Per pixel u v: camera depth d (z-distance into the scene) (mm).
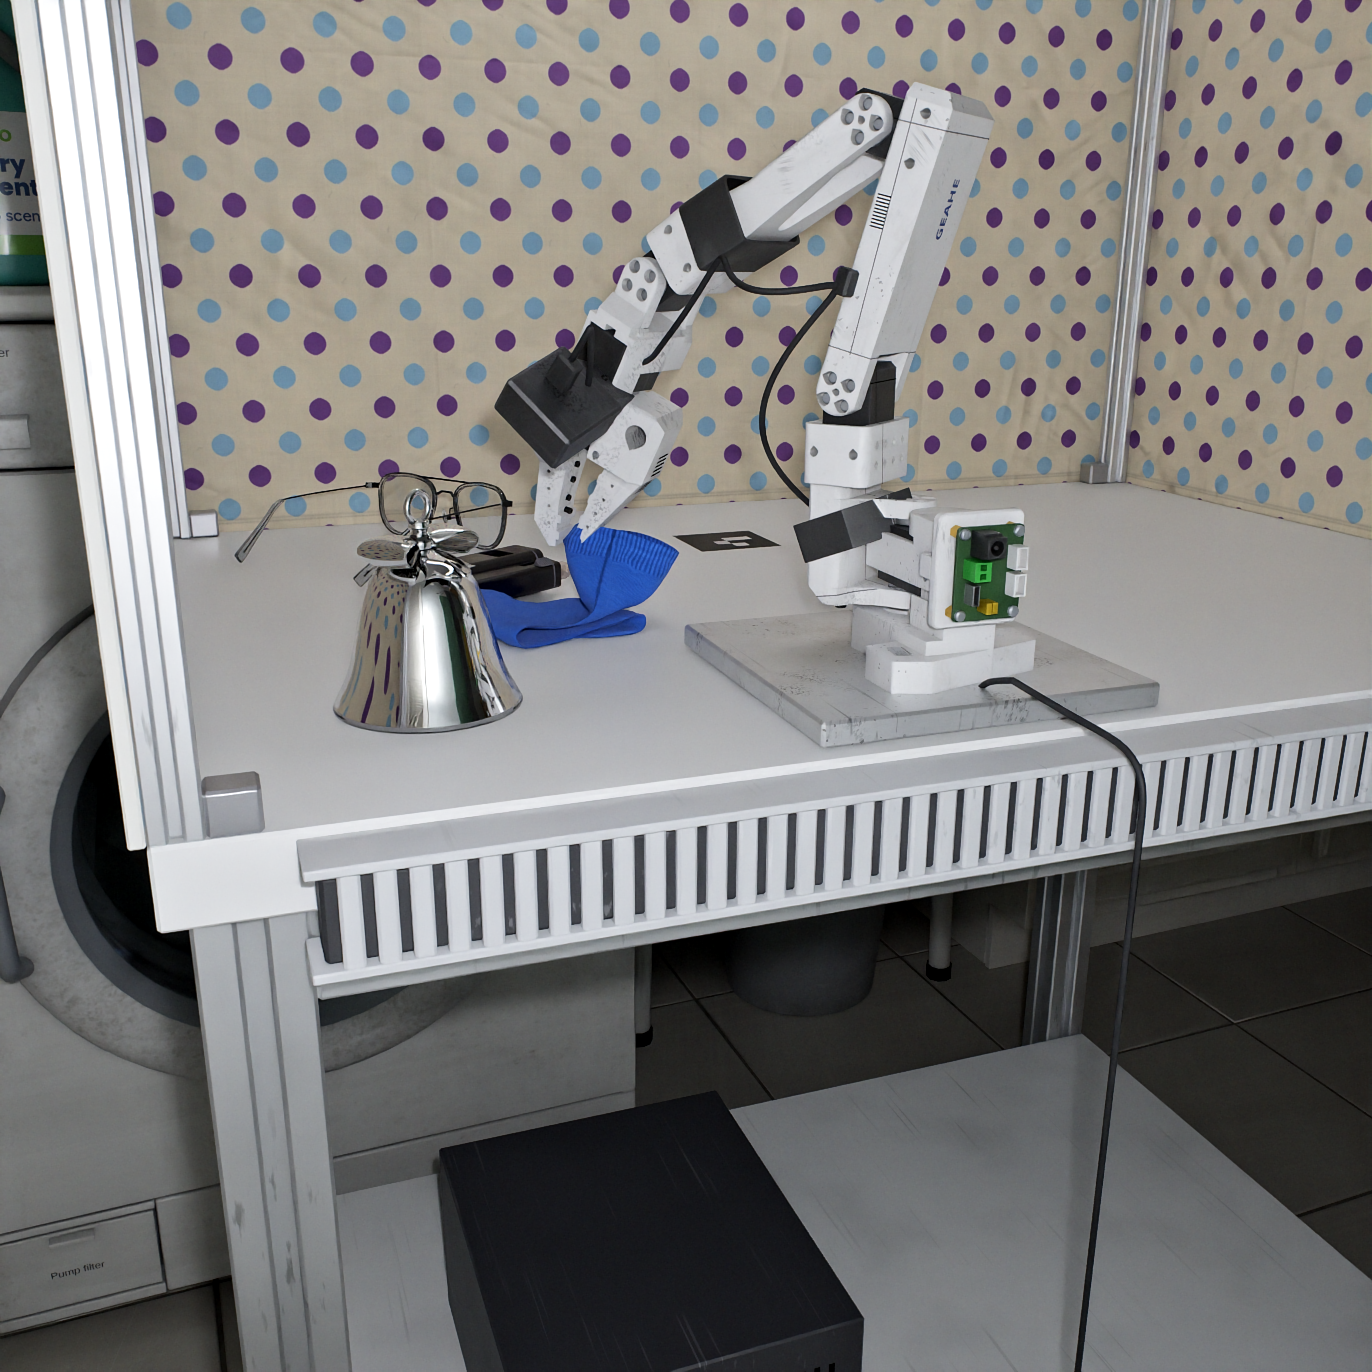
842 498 638
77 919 1159
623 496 723
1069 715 564
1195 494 1175
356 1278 1061
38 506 1084
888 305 597
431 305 1021
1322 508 1044
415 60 968
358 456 1035
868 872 539
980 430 1215
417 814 499
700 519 1073
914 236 586
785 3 1046
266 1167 540
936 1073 1332
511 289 1038
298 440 1016
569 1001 1408
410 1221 1124
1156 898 1978
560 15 993
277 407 1004
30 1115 1226
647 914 510
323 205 975
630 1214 925
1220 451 1141
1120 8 1142
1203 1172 1188
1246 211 1086
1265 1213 1137
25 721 1088
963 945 2062
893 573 634
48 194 400
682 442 1121
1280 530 1036
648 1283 863
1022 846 562
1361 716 618
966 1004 1902
